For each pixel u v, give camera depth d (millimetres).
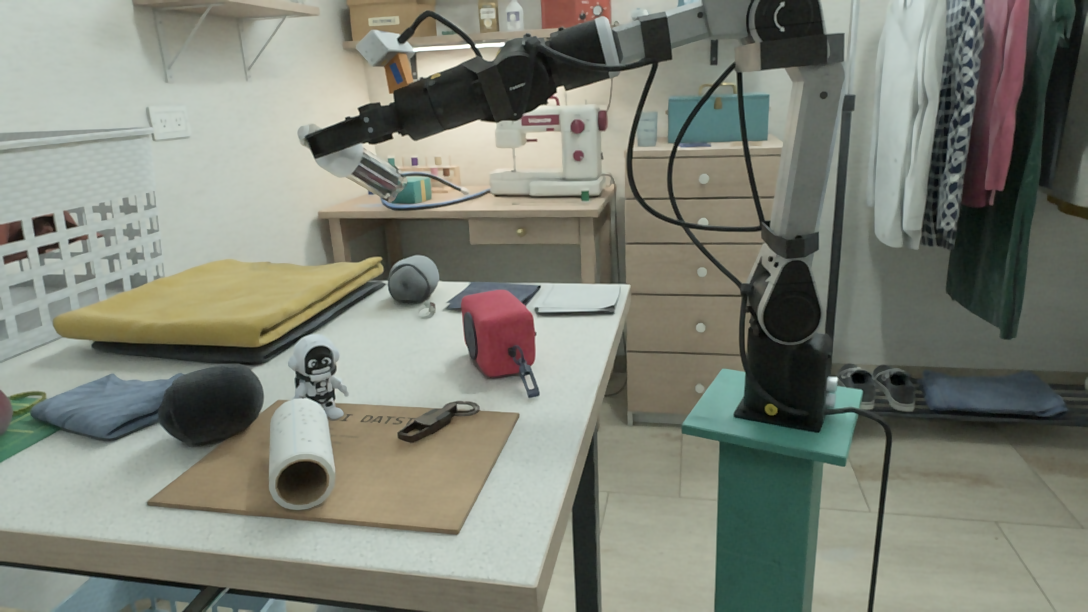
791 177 677
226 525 502
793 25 616
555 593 1545
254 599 1296
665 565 1617
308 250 2178
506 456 578
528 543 467
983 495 1824
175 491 541
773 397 736
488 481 542
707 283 2064
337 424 638
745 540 783
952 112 1777
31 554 511
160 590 1340
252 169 1895
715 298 2072
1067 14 1601
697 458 2063
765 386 738
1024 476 1899
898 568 1573
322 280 989
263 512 509
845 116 1973
